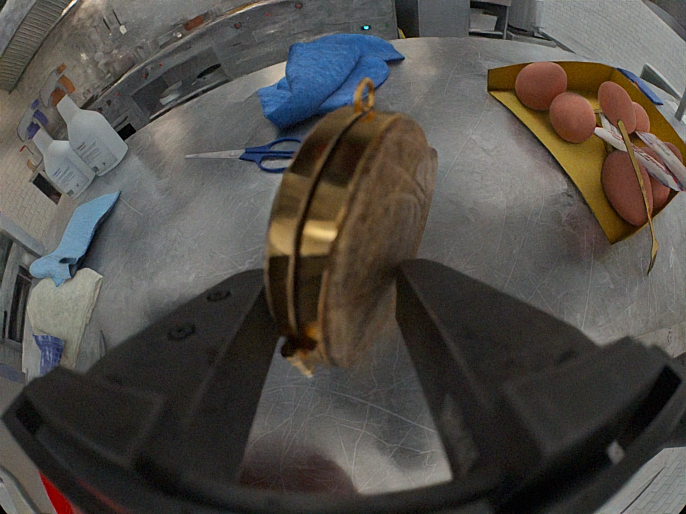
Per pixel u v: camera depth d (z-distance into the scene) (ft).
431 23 4.319
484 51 1.084
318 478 0.420
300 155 0.205
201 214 0.804
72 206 1.199
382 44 1.113
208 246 0.736
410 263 0.304
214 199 0.823
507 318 0.173
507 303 0.195
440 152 0.749
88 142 0.955
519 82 0.722
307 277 0.209
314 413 0.492
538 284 0.523
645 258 0.450
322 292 0.208
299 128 0.912
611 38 3.648
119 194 1.023
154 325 0.188
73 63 3.467
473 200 0.655
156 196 0.917
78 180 1.132
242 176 0.846
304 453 0.451
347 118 0.215
